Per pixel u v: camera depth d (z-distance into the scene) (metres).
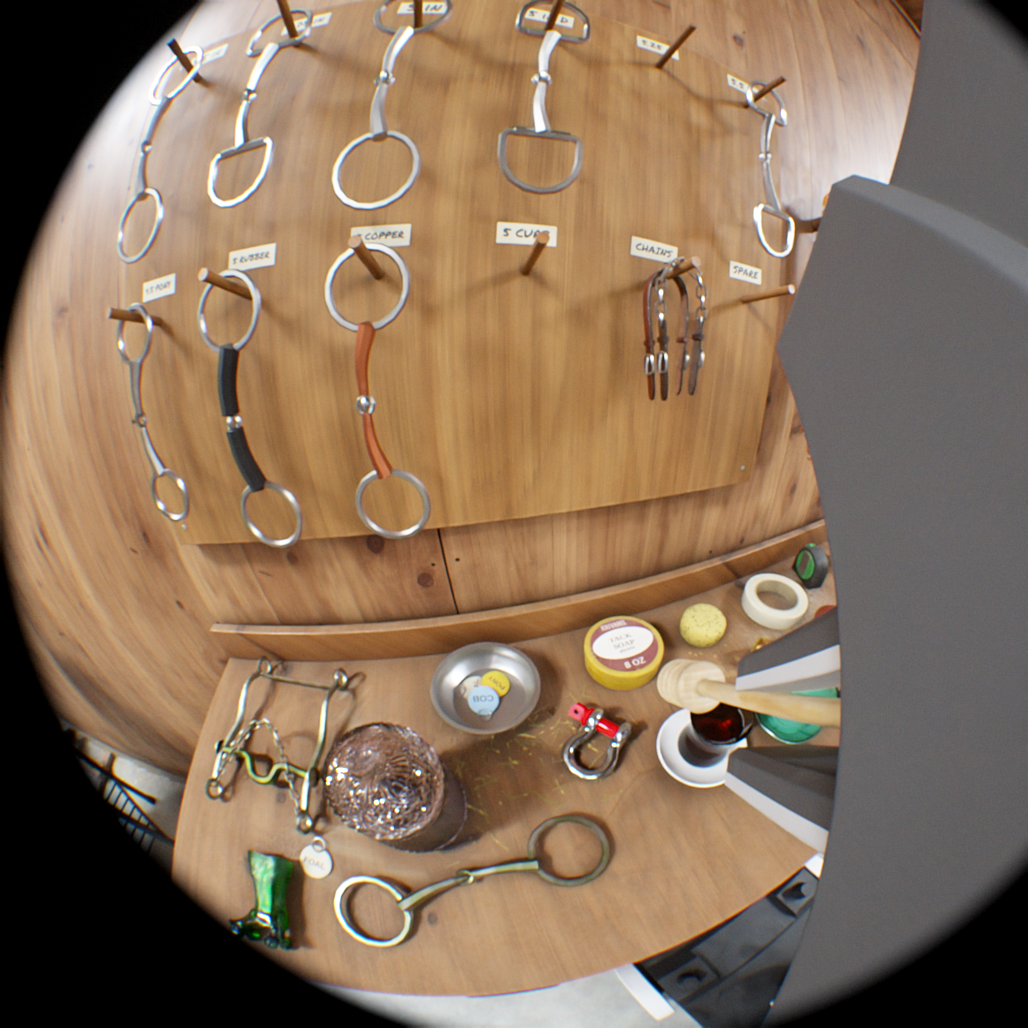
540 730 0.305
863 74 0.308
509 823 0.197
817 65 0.283
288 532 0.274
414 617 0.387
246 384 0.215
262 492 0.250
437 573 0.378
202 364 0.185
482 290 0.277
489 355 0.301
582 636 0.447
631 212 0.295
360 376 0.225
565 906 0.122
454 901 0.110
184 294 0.152
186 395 0.183
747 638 0.435
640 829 0.198
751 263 0.364
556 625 0.439
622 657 0.374
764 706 0.065
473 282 0.272
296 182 0.170
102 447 0.134
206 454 0.210
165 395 0.169
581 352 0.332
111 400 0.133
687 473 0.437
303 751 0.202
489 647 0.381
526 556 0.415
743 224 0.341
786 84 0.290
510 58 0.187
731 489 0.510
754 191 0.329
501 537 0.393
